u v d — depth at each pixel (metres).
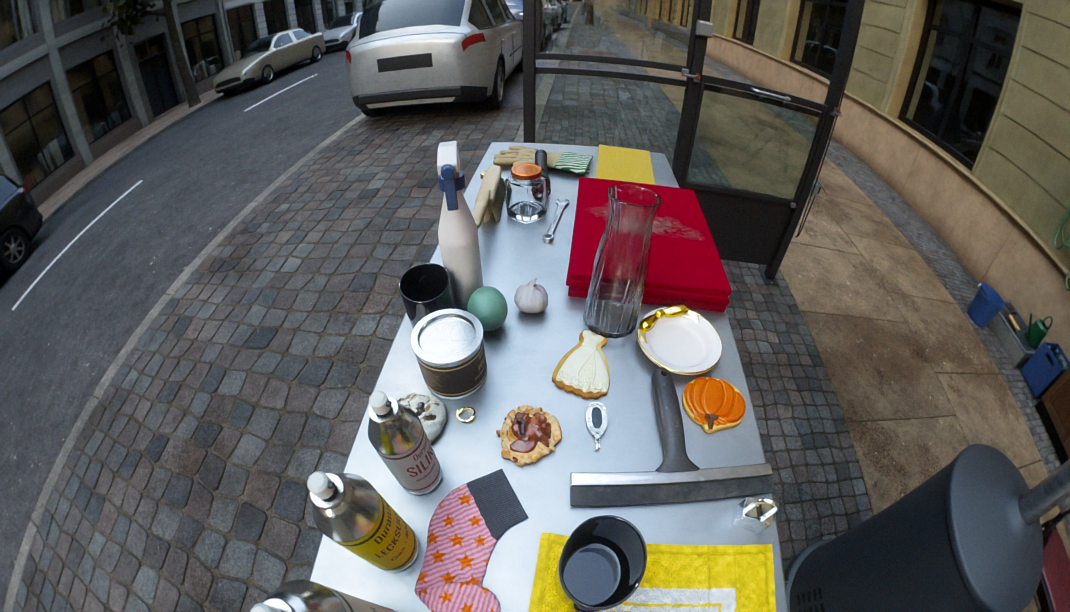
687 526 0.387
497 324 0.558
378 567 0.328
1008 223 1.864
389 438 0.327
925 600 0.436
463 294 0.594
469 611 0.316
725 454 0.447
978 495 0.433
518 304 0.594
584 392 0.508
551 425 0.468
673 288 0.605
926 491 0.575
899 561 0.545
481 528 0.385
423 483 0.392
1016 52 1.232
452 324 0.496
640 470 0.437
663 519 0.394
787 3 5.275
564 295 0.644
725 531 0.379
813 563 0.911
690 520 0.391
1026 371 1.482
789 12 5.308
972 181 2.247
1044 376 1.292
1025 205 1.635
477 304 0.548
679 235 0.697
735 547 0.361
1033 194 1.517
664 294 0.609
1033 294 1.620
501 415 0.489
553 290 0.653
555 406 0.500
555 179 0.941
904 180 3.341
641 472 0.423
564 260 0.709
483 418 0.486
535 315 0.612
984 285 1.862
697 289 0.600
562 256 0.718
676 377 0.531
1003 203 1.897
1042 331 1.416
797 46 5.769
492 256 0.716
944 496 0.494
